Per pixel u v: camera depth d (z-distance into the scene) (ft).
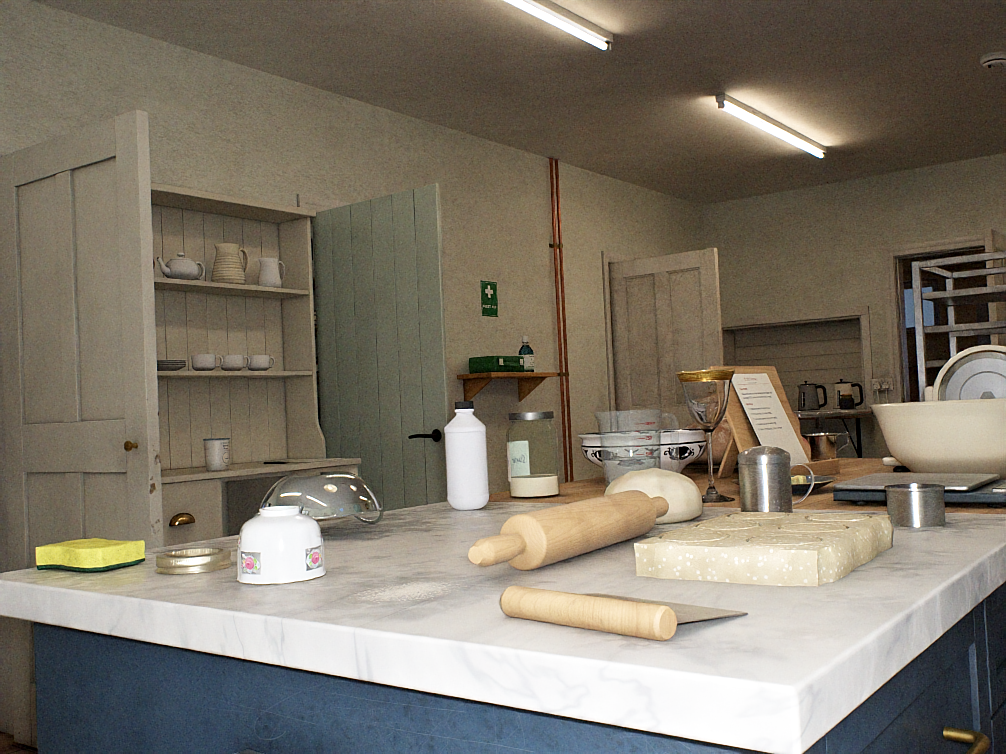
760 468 4.270
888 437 5.532
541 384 19.642
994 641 3.641
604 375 21.574
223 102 13.832
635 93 16.282
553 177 20.148
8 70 11.423
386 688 2.630
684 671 1.940
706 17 13.172
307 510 4.195
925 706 2.874
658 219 23.979
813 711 1.856
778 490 4.262
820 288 24.133
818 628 2.240
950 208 22.354
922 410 5.232
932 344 36.546
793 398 25.419
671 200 24.584
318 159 15.204
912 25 13.814
